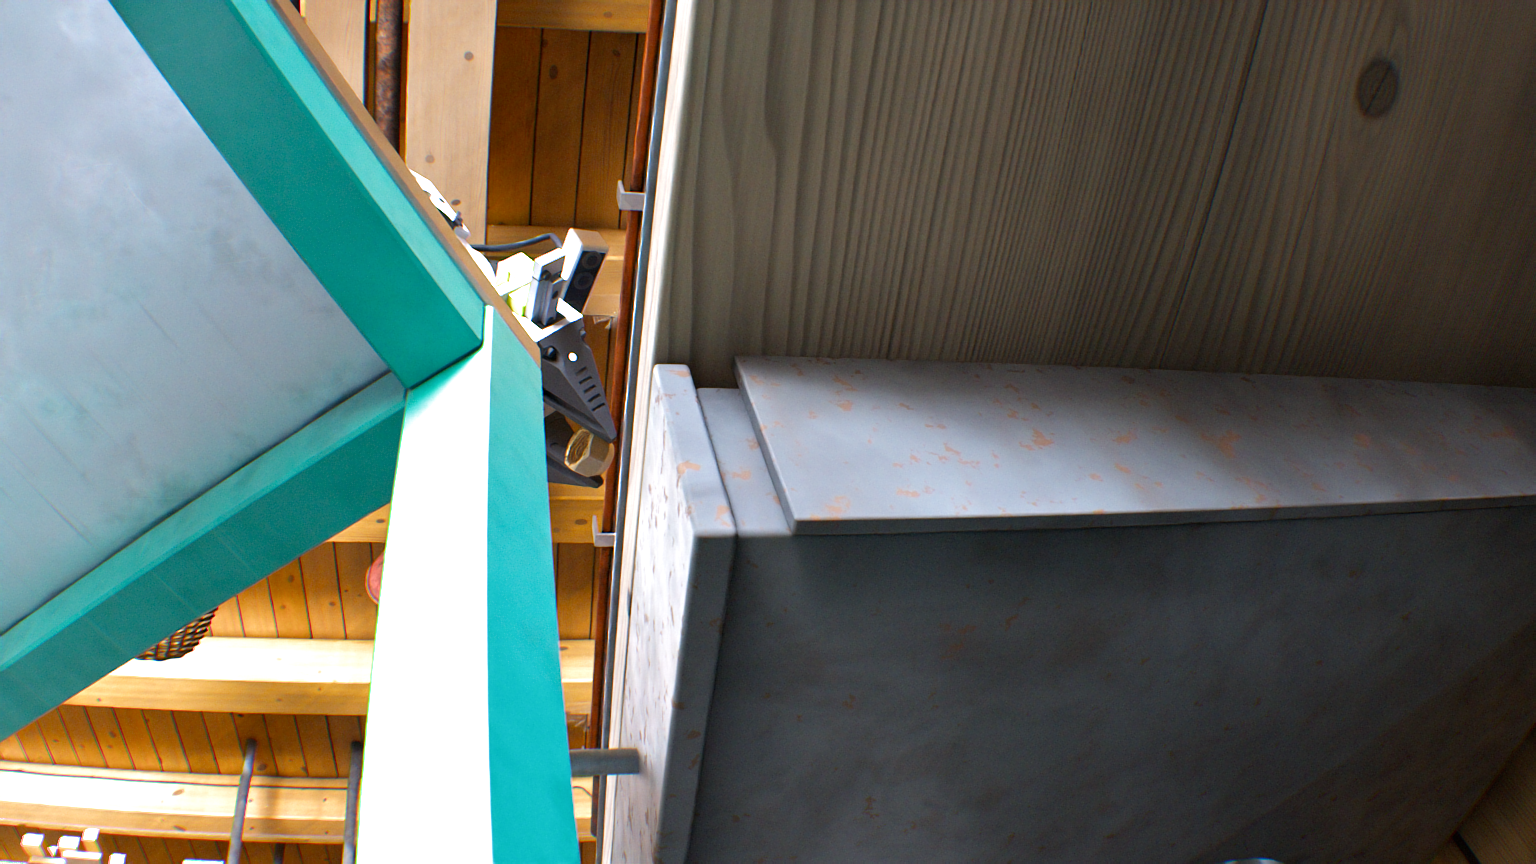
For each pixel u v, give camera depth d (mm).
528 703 221
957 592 316
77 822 4000
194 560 345
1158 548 325
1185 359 397
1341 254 385
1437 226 388
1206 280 379
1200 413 369
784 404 332
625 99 3140
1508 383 450
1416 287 403
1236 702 384
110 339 327
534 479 303
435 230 335
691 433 314
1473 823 620
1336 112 350
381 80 2406
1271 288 387
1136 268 370
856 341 363
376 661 229
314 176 285
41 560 366
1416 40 339
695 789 330
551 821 201
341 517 348
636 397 389
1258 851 464
